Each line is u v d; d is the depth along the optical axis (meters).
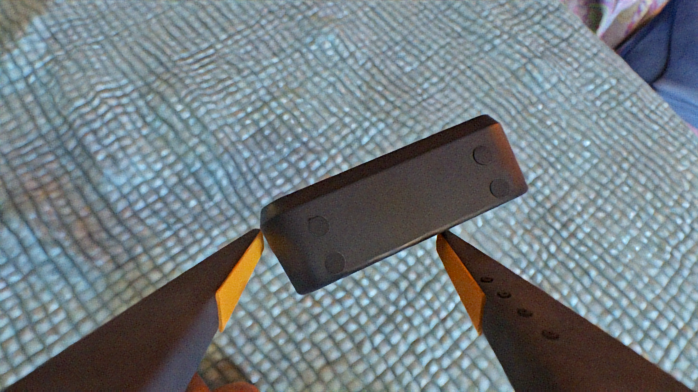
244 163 0.434
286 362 0.358
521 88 0.509
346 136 0.462
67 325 0.358
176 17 0.516
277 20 0.524
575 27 0.553
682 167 0.479
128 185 0.412
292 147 0.450
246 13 0.527
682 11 0.637
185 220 0.406
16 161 0.416
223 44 0.502
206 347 0.115
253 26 0.518
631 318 0.400
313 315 0.376
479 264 0.141
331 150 0.453
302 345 0.366
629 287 0.411
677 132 0.499
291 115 0.466
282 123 0.461
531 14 0.563
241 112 0.465
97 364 0.087
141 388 0.082
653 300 0.408
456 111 0.488
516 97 0.502
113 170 0.412
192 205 0.413
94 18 0.504
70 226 0.384
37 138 0.430
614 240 0.432
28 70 0.454
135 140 0.433
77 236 0.379
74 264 0.369
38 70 0.456
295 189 0.430
